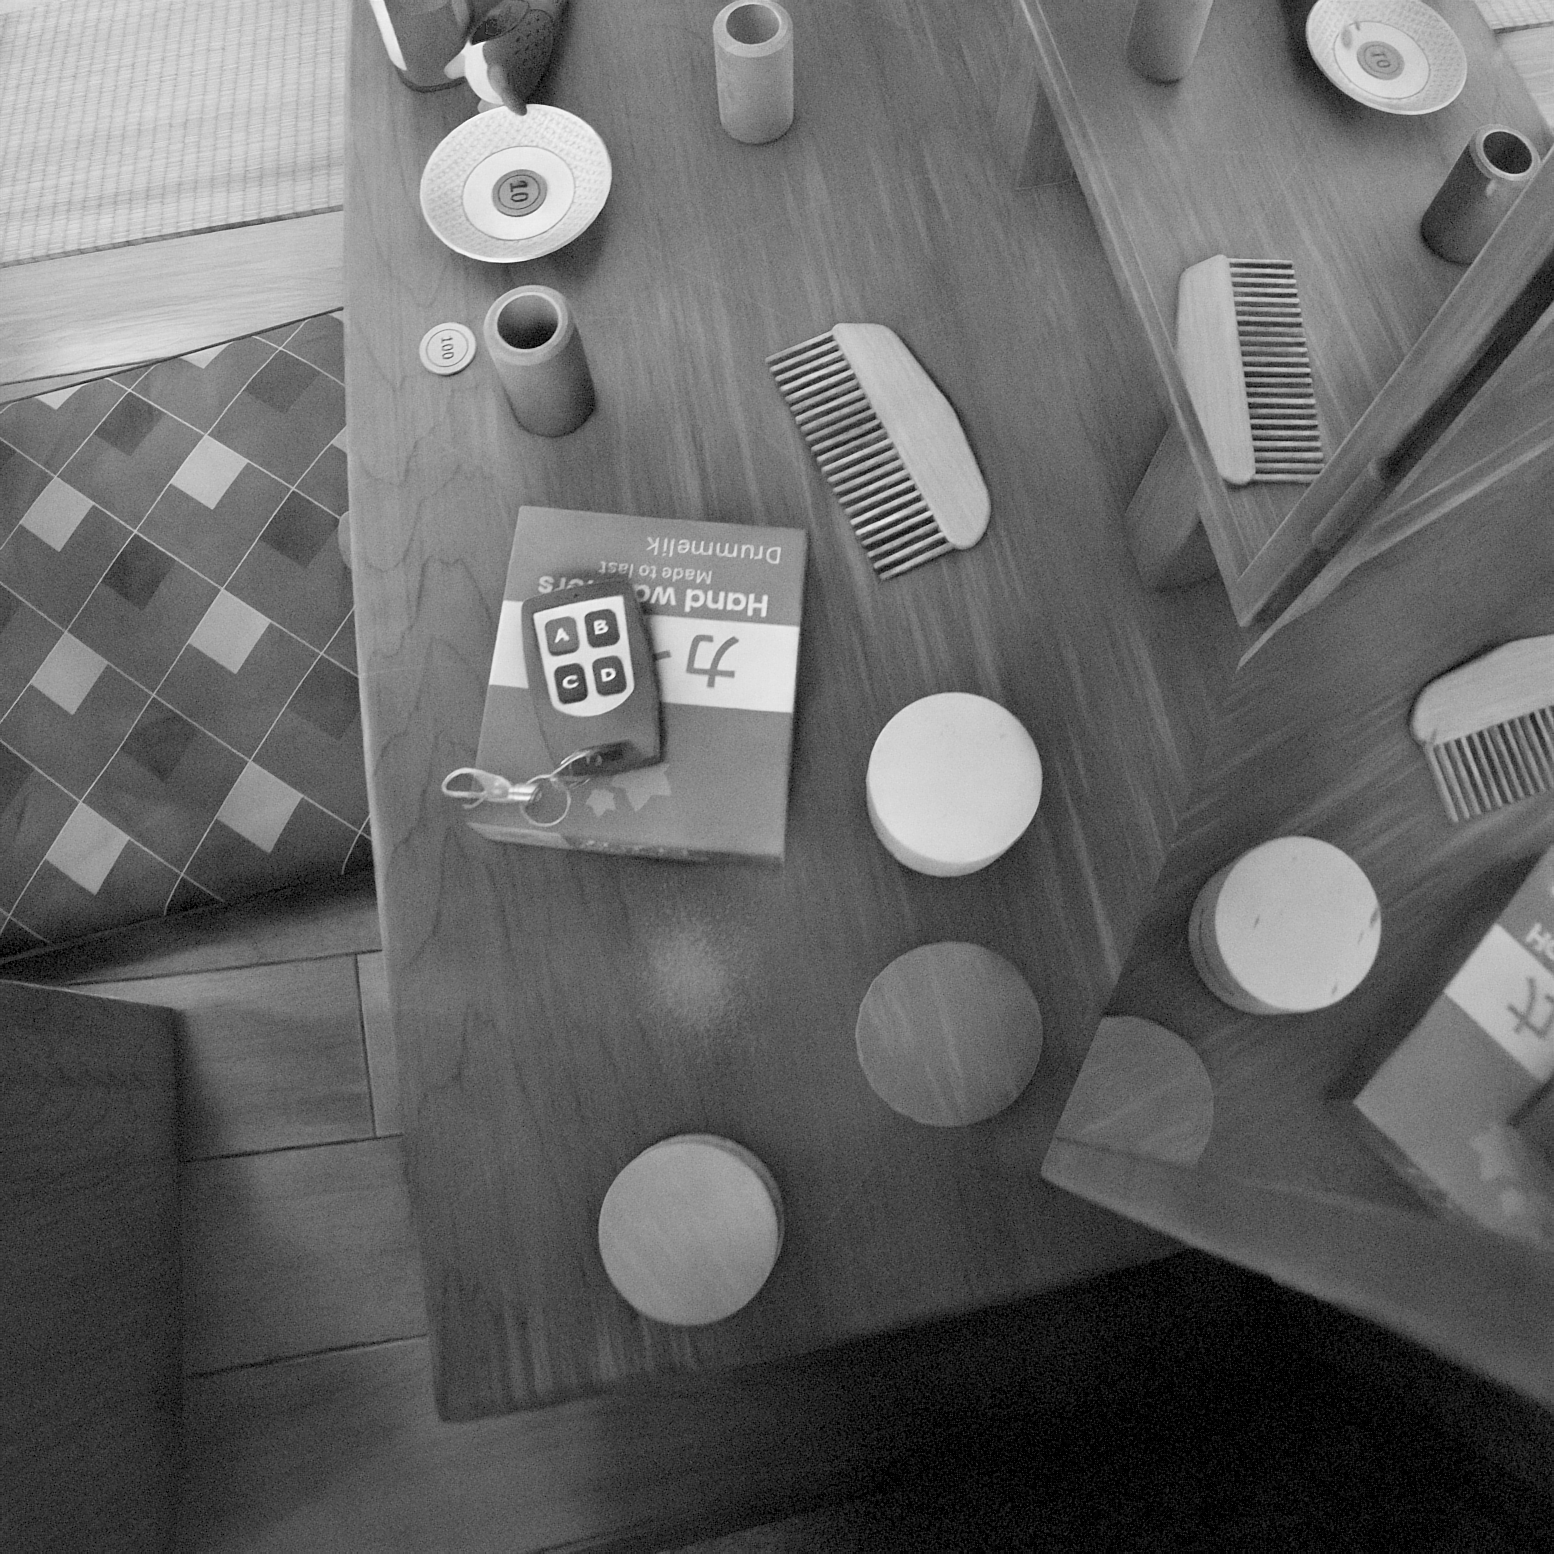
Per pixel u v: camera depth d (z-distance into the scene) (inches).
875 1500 22.65
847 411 20.30
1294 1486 18.71
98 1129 22.88
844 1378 24.23
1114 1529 18.91
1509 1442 16.15
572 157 22.60
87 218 40.38
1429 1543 15.95
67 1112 21.99
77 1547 19.24
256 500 33.82
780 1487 22.98
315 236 40.39
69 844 28.42
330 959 28.76
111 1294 21.69
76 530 32.97
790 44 21.83
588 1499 22.69
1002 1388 24.19
